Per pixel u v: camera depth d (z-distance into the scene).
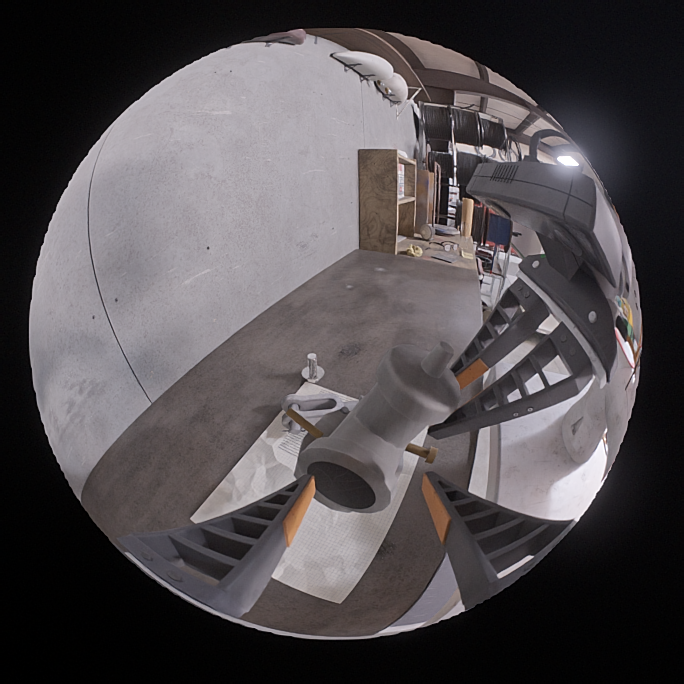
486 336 0.152
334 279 0.890
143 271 0.357
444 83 1.658
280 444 0.367
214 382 0.483
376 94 0.945
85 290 0.241
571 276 0.078
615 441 0.071
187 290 0.468
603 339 0.054
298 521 0.078
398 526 0.250
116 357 0.332
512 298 0.145
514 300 0.145
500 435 0.316
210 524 0.055
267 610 0.120
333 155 0.808
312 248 0.871
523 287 0.129
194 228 0.437
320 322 0.659
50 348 0.159
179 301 0.455
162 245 0.380
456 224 1.983
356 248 1.221
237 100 0.355
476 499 0.066
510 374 0.110
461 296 0.773
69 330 0.215
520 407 0.095
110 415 0.317
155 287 0.392
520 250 2.120
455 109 1.495
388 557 0.211
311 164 0.715
